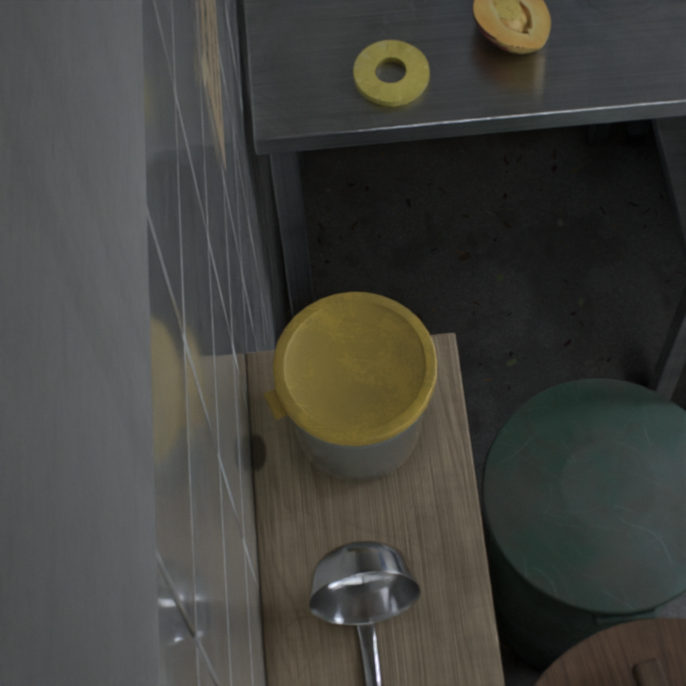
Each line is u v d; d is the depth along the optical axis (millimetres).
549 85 1543
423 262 2485
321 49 1576
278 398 1042
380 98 1530
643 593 1712
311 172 2581
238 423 1021
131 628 446
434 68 1558
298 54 1573
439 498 1109
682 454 1789
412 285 2464
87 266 427
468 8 1597
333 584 1062
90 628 377
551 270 2469
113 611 415
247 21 1598
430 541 1093
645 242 2490
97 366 429
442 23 1588
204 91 989
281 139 1524
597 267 2469
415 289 2460
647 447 1788
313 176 2577
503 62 1559
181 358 674
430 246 2500
